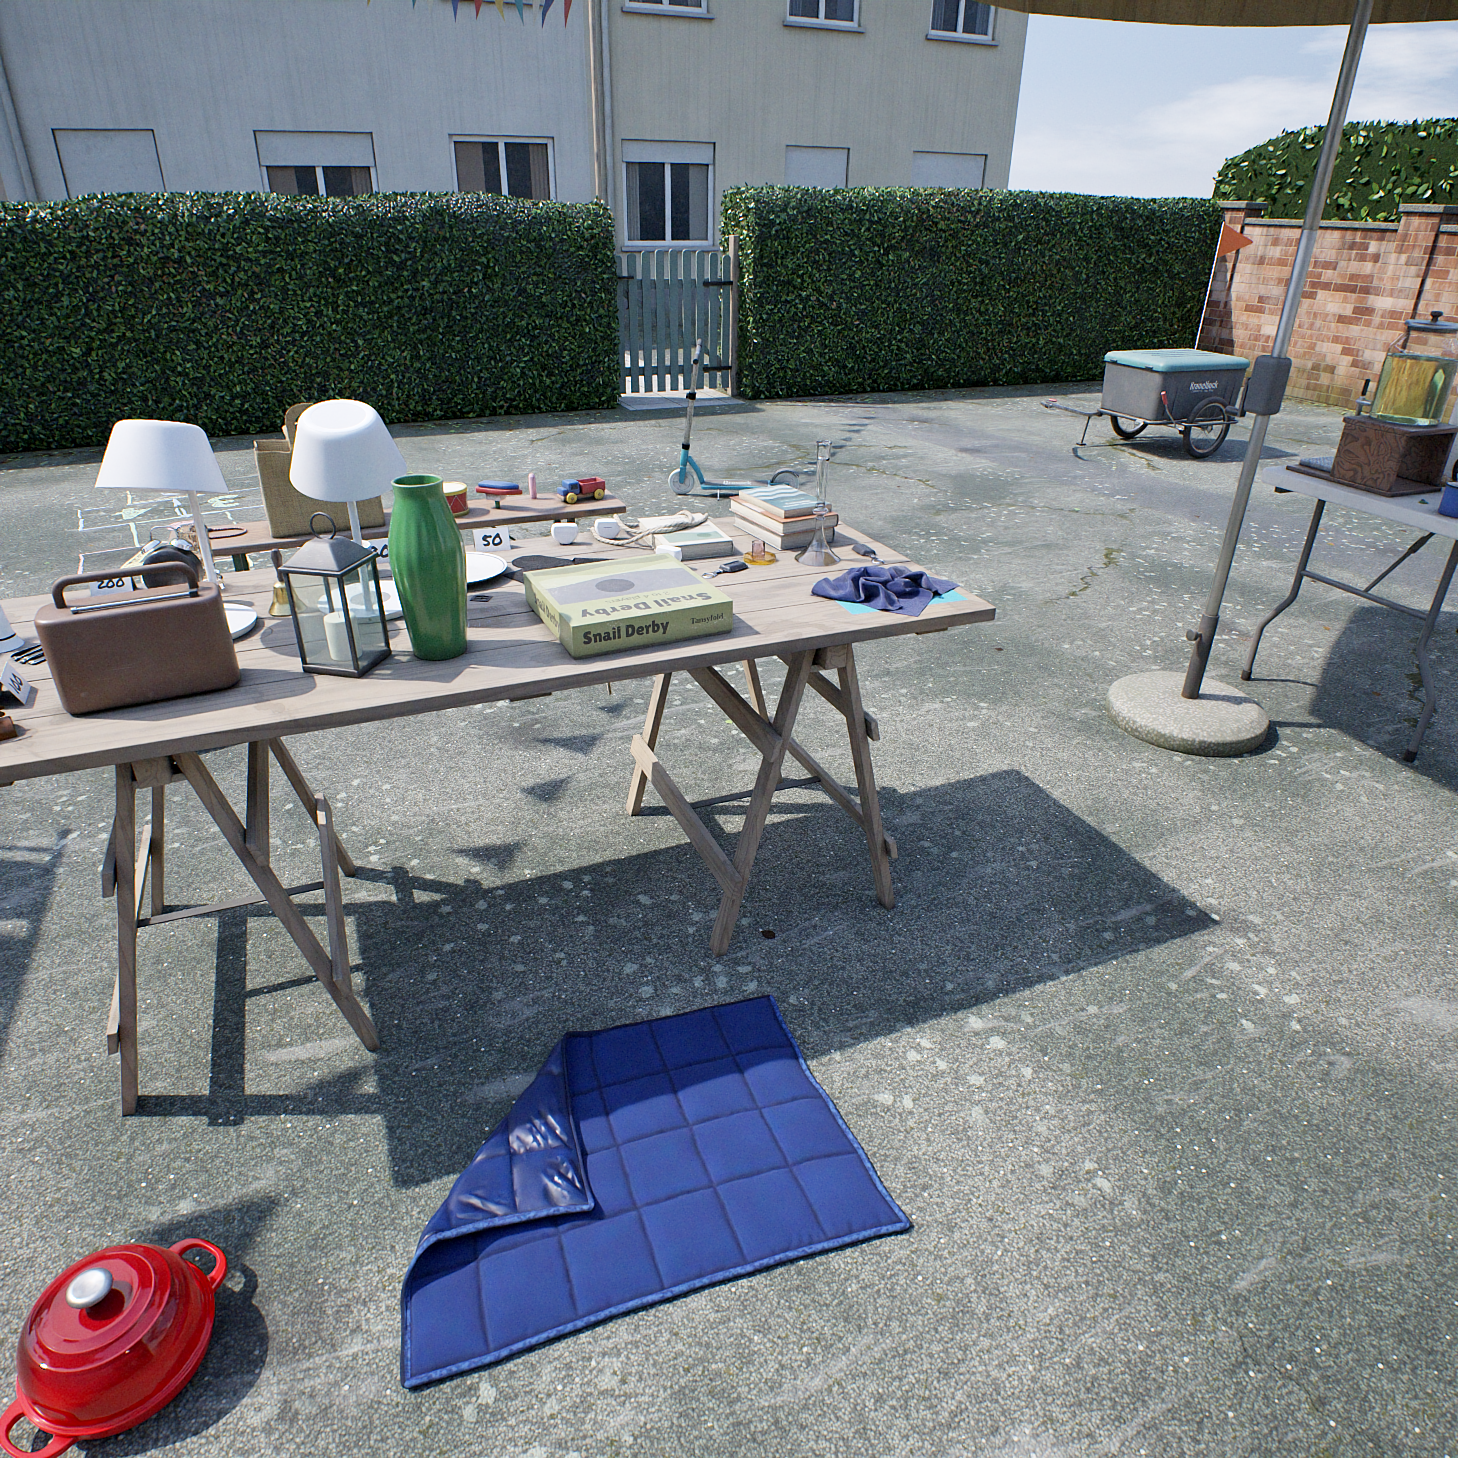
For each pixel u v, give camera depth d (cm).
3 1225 148.4
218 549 299.5
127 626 138.8
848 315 805.5
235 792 262.0
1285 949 209.6
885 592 183.1
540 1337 134.2
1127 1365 132.5
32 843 239.6
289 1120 167.7
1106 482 577.4
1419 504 260.5
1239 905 223.1
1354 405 822.5
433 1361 131.0
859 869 234.4
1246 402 260.1
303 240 635.1
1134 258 885.3
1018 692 321.7
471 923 215.2
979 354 870.4
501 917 217.2
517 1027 188.0
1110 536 479.6
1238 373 629.6
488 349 709.0
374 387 691.5
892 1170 160.6
